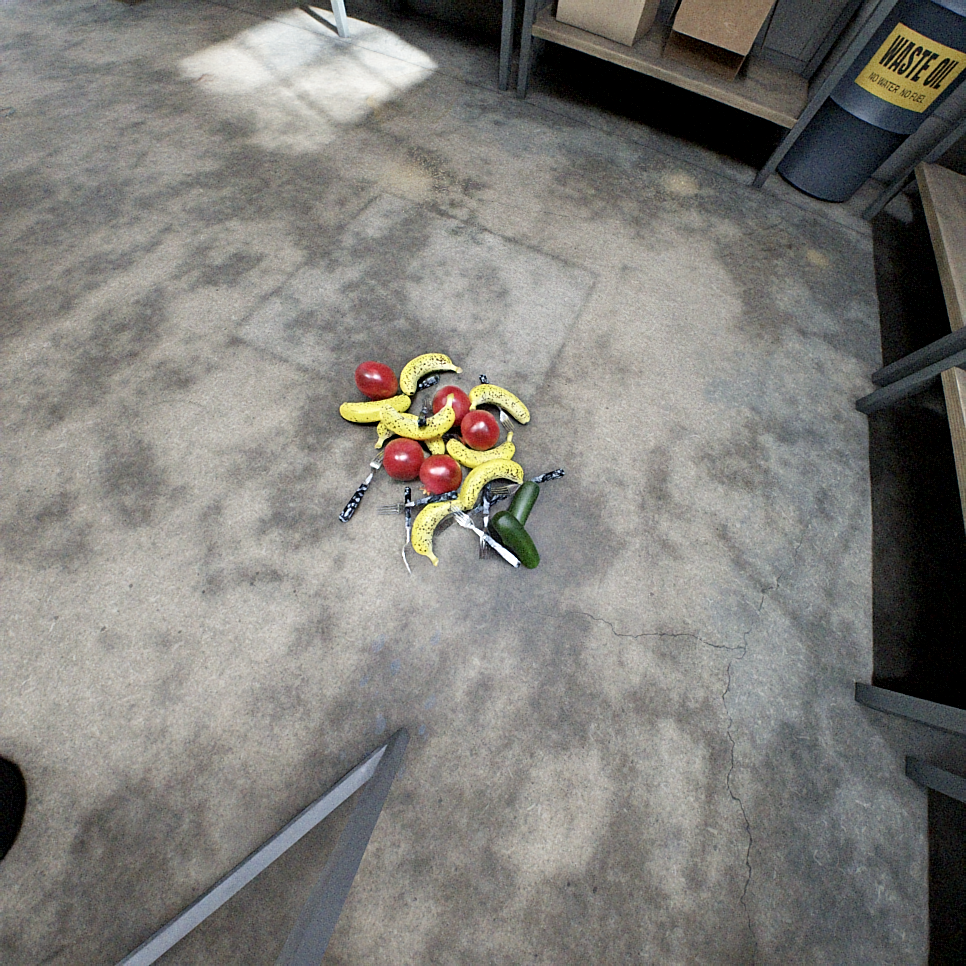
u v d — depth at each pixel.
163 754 0.415
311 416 0.613
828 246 1.026
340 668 0.474
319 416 0.615
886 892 0.443
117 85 0.944
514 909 0.400
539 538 0.577
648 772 0.469
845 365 0.829
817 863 0.449
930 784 0.472
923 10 0.754
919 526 0.676
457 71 1.183
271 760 0.427
